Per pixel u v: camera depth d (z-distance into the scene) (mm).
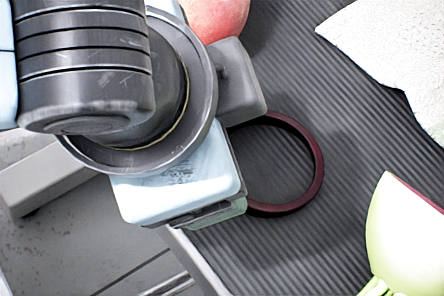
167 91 395
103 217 1314
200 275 616
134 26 353
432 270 553
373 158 655
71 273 1272
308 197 630
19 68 349
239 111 461
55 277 1268
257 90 462
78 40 341
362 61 686
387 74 680
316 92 678
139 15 361
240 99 456
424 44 698
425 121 660
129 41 349
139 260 1287
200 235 619
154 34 395
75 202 1322
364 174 649
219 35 634
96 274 1274
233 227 623
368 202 639
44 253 1283
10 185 1262
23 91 347
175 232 623
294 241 621
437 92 667
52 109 340
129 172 422
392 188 568
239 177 479
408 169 653
